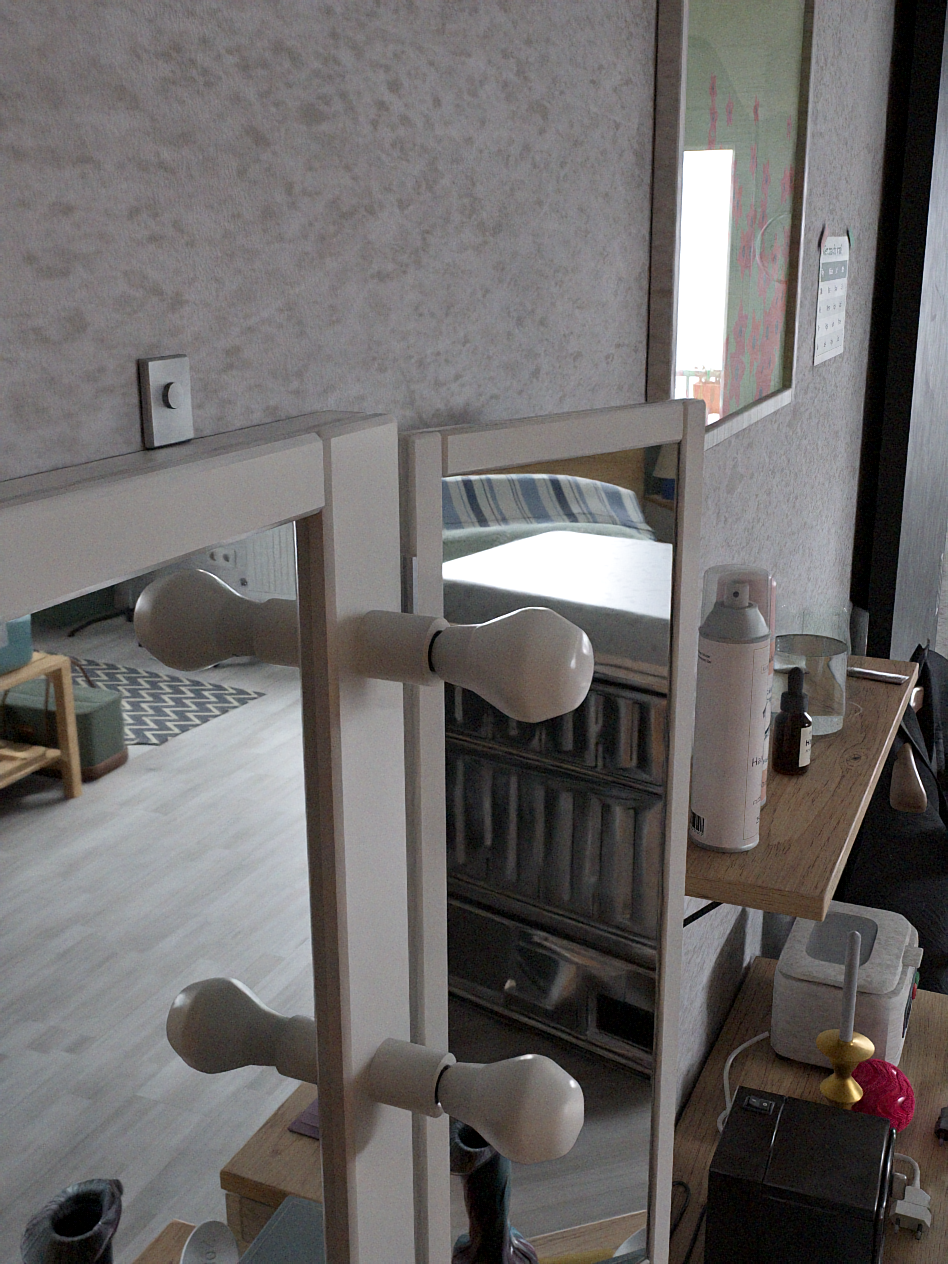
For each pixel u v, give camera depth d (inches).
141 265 17.15
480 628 20.13
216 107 18.23
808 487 64.91
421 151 23.90
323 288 21.33
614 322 34.92
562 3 29.22
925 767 64.92
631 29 33.60
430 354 25.14
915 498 86.56
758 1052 56.77
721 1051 56.85
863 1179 41.40
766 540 56.78
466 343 26.57
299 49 19.94
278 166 19.77
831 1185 41.14
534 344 29.92
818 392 64.54
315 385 21.43
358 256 22.24
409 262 23.95
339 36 20.93
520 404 29.55
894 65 75.64
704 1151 50.59
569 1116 21.70
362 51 21.63
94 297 16.40
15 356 15.28
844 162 64.13
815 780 45.08
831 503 72.12
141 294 17.21
